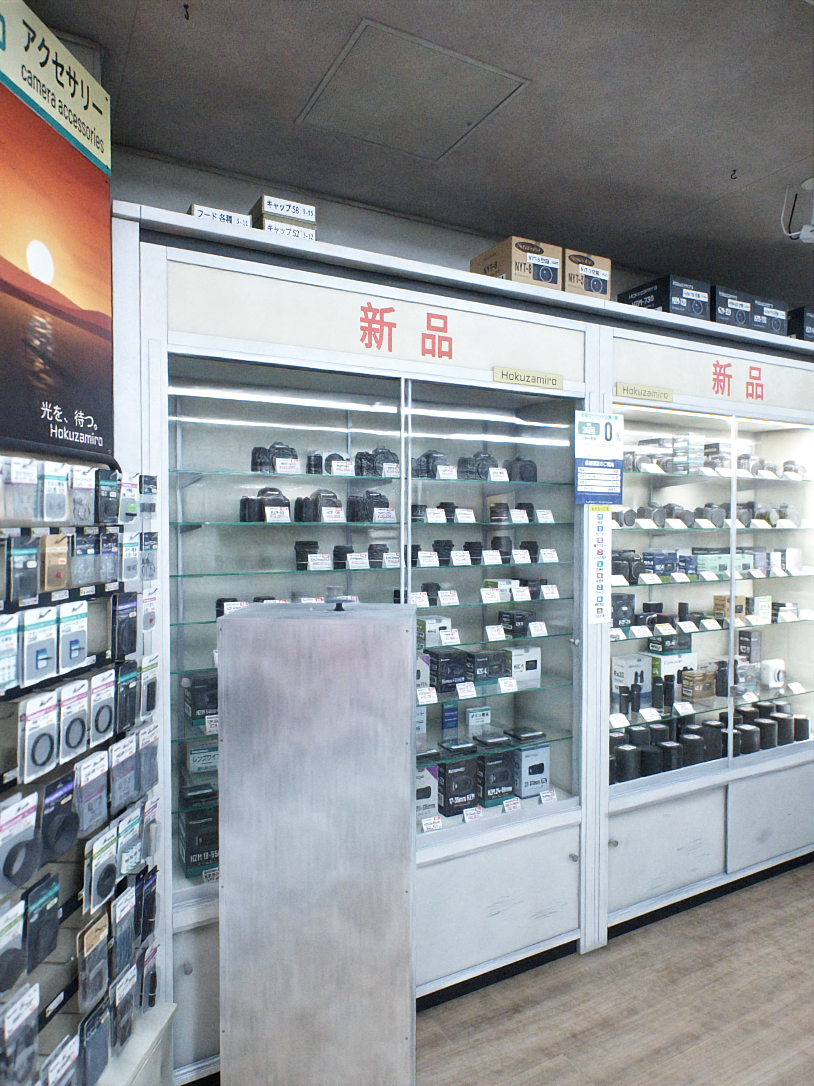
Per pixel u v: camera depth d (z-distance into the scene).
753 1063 1.862
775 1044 1.930
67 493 1.428
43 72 1.332
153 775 1.525
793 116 1.857
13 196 1.255
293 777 1.407
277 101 1.794
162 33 1.544
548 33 1.542
